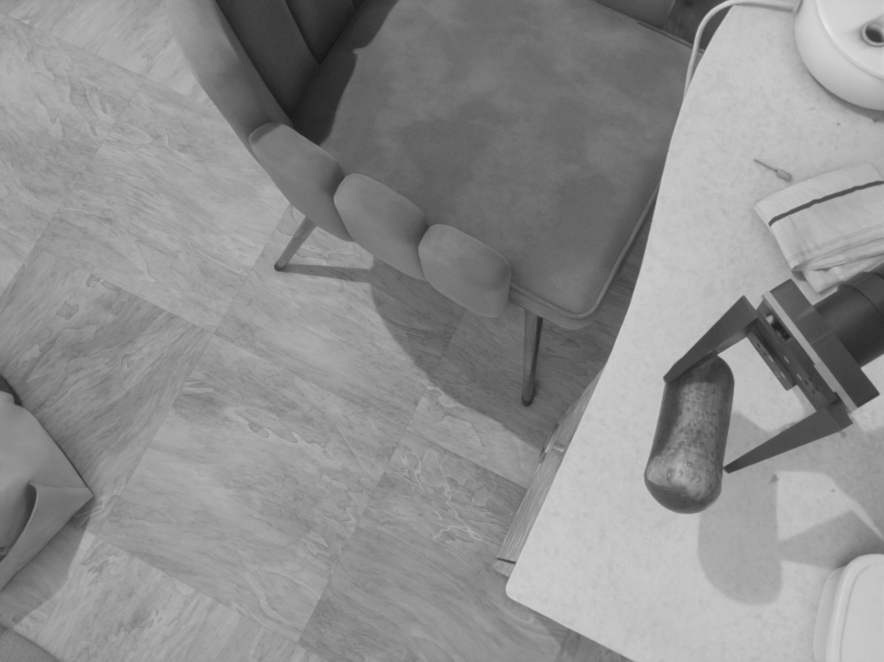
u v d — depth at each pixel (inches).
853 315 22.37
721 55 33.33
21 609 56.32
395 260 40.71
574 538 28.36
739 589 27.87
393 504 58.00
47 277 62.70
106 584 56.72
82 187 64.67
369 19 47.12
